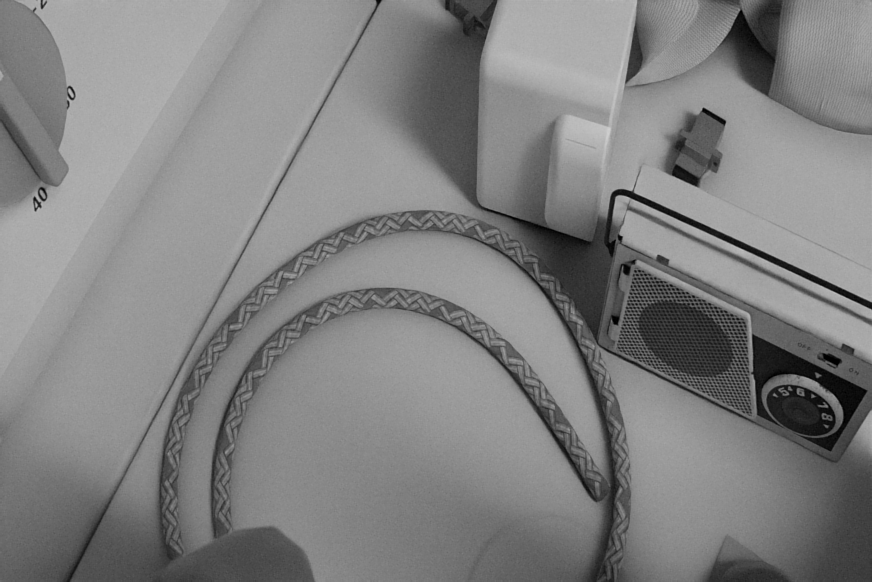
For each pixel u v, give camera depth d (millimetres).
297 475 414
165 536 398
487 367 432
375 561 398
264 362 428
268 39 509
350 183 472
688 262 375
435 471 413
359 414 424
